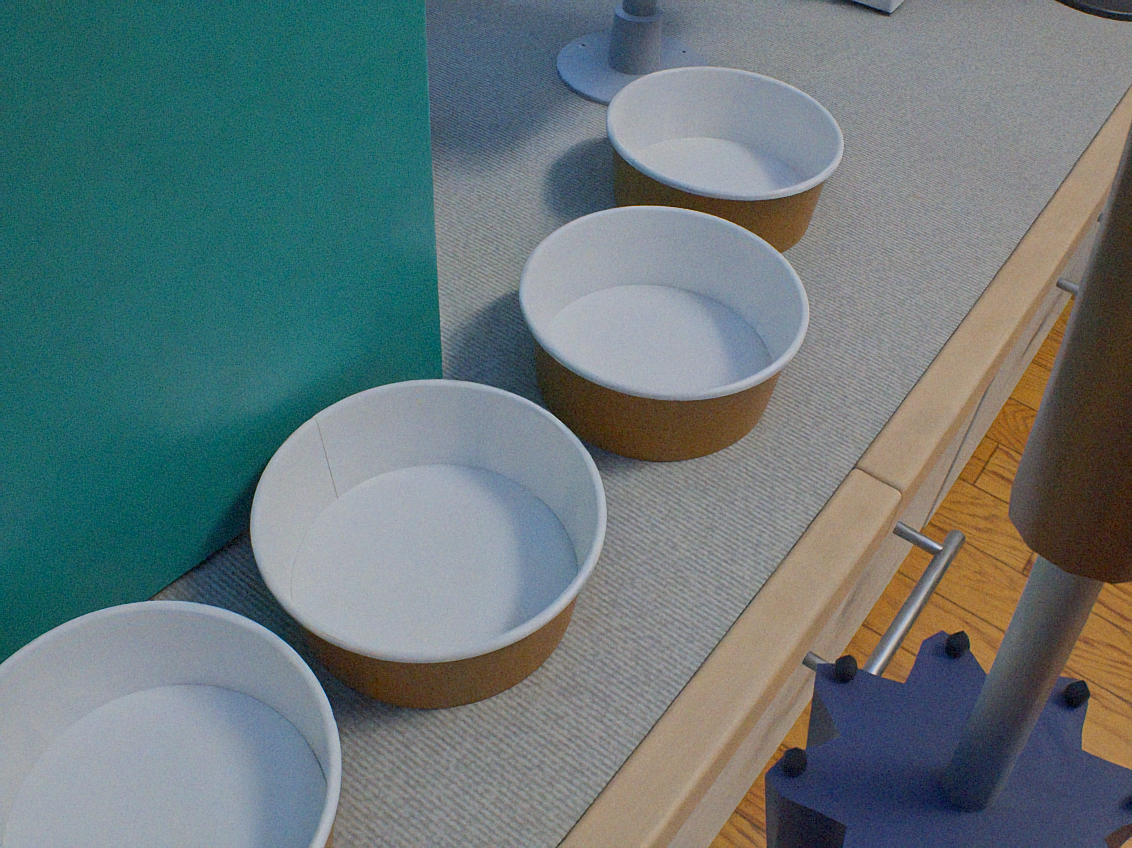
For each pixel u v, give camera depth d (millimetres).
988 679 163
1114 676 960
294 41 377
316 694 392
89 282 364
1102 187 756
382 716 452
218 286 412
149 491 441
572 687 466
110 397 398
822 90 827
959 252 694
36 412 374
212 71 357
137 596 469
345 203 442
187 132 363
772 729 709
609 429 545
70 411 386
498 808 427
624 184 671
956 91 840
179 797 412
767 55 860
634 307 625
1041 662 152
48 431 383
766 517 536
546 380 561
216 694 444
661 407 521
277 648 405
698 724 455
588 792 433
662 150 739
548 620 422
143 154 353
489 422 515
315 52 387
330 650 433
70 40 310
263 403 469
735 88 728
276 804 413
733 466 558
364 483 526
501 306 634
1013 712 160
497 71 820
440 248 668
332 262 455
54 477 396
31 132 316
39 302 351
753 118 737
